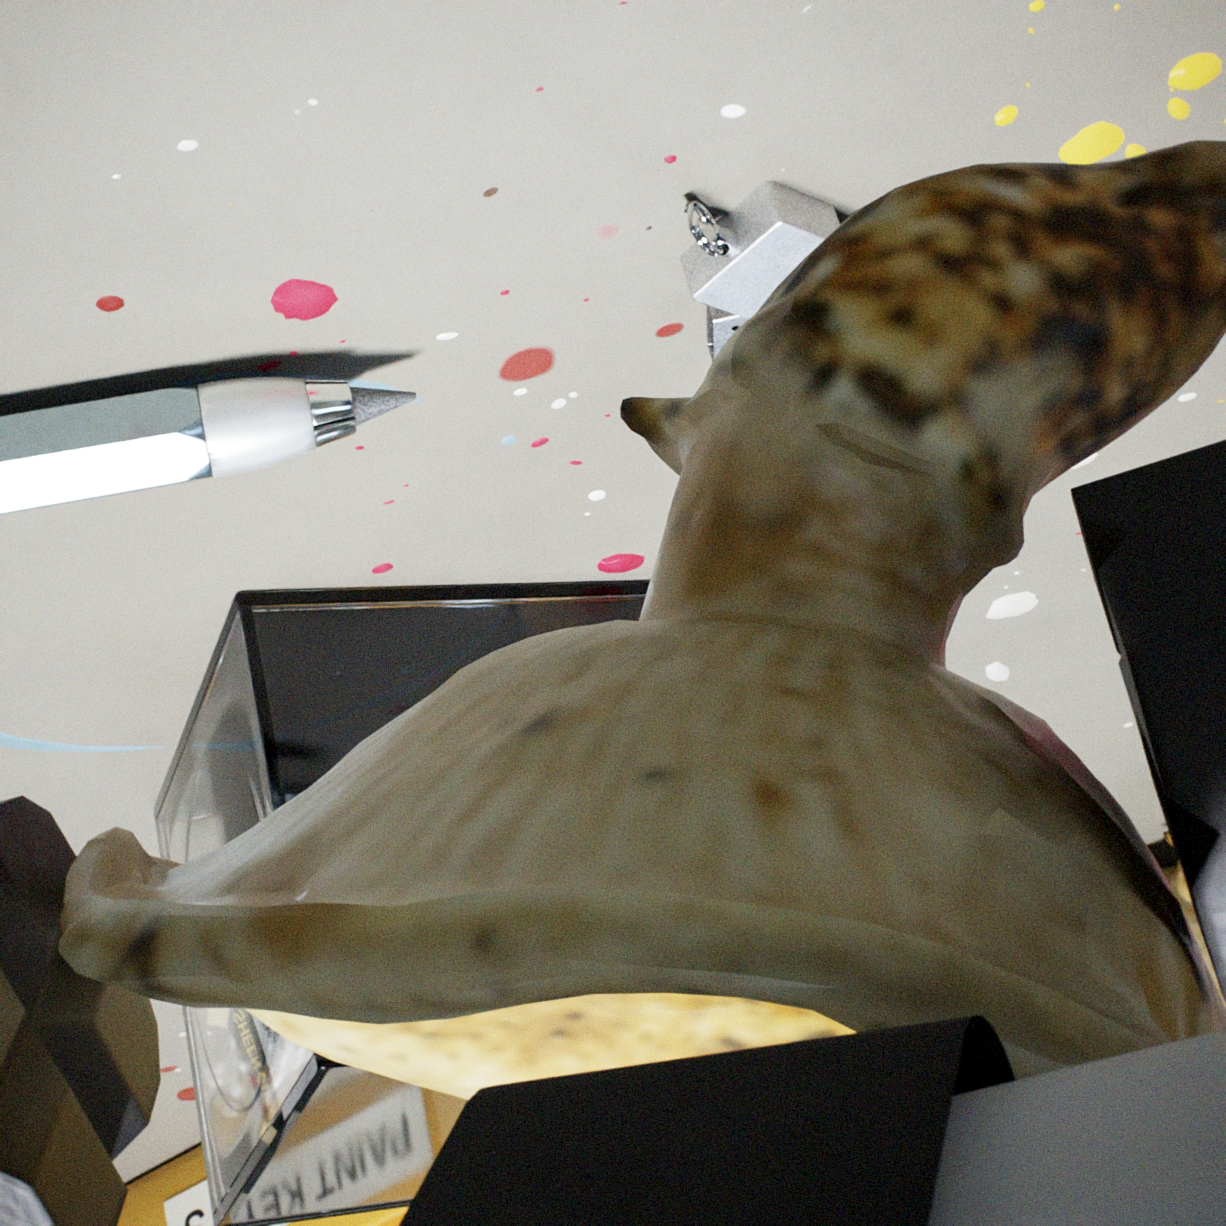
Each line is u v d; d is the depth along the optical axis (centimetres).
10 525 32.0
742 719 8.8
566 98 26.9
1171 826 9.2
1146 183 10.9
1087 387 10.5
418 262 28.9
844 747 8.7
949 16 27.1
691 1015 12.4
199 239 27.6
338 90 25.9
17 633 34.6
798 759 8.6
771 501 10.5
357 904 7.9
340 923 7.9
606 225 29.1
